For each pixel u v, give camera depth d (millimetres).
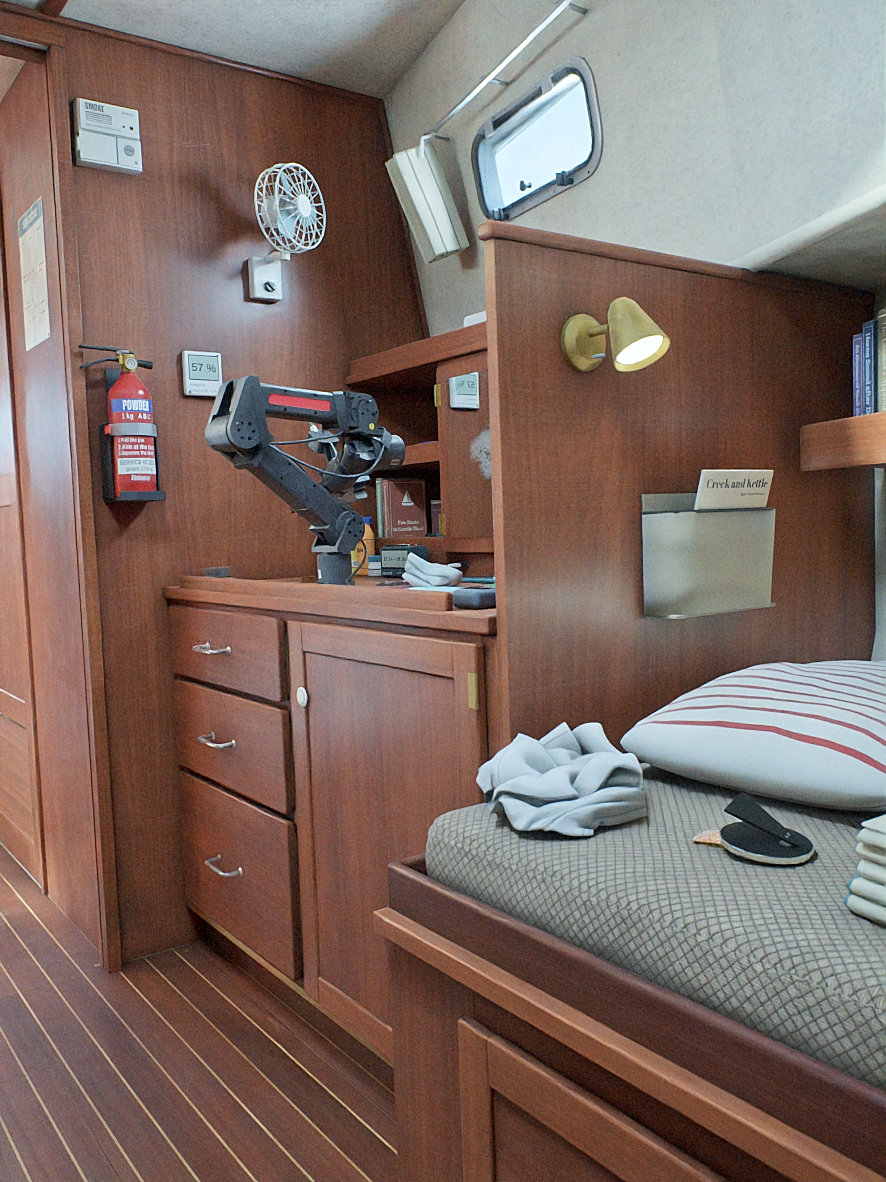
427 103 2208
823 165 1247
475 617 1237
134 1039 1791
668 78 1503
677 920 810
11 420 2432
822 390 1579
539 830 1015
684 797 1109
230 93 2185
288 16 1996
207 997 1942
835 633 1624
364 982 1539
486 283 1195
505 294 1192
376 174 2412
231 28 2035
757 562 1411
